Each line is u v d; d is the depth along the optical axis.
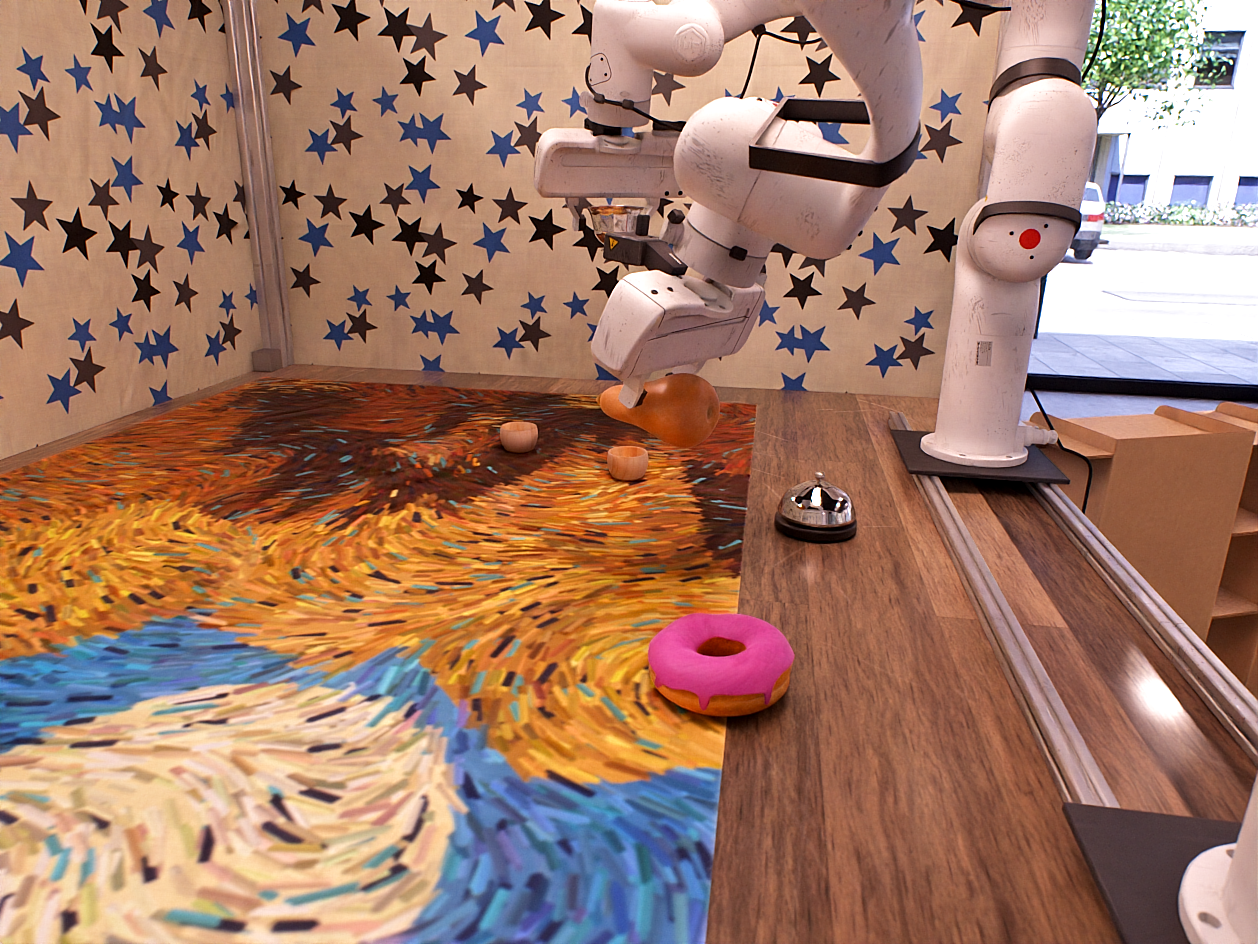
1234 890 0.375
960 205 1.376
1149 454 1.712
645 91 1.005
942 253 1.403
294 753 0.533
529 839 0.467
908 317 1.442
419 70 1.448
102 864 0.445
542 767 0.524
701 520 0.915
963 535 0.838
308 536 0.856
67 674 0.613
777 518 0.893
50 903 0.420
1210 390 5.173
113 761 0.523
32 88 1.081
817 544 0.861
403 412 1.319
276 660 0.635
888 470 1.091
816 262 1.439
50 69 1.105
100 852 0.452
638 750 0.542
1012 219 0.887
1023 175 0.872
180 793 0.497
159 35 1.293
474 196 1.498
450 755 0.534
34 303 1.105
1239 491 1.802
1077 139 0.855
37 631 0.670
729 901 0.430
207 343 1.452
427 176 1.501
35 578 0.757
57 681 0.604
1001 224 0.893
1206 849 0.433
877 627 0.700
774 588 0.765
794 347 1.489
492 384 1.515
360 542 0.844
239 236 1.519
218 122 1.441
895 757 0.541
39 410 1.124
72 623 0.682
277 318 1.588
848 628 0.698
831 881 0.443
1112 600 0.754
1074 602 0.749
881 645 0.673
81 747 0.535
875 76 0.489
